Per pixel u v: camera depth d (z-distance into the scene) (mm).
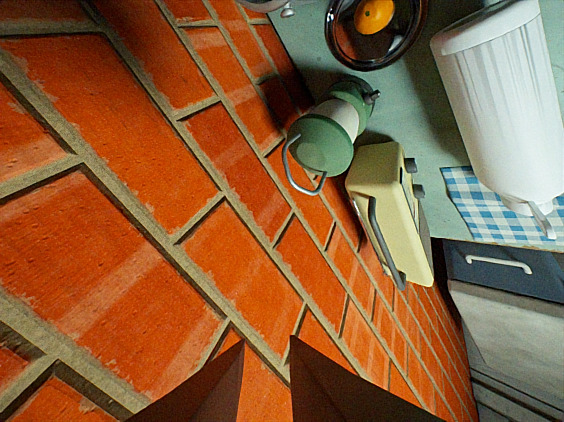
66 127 137
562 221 272
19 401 98
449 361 625
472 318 612
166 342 143
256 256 217
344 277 327
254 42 317
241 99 262
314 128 200
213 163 208
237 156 234
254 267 211
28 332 106
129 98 167
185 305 157
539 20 163
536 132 187
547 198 212
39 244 114
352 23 284
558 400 655
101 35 165
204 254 178
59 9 149
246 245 211
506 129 196
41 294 110
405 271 322
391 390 341
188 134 198
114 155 150
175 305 153
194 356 153
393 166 280
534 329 508
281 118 315
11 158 115
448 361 622
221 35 266
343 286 323
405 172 298
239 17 305
